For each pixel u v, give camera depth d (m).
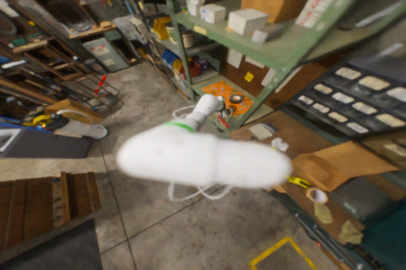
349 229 0.513
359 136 0.586
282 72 0.334
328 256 0.993
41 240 1.232
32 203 0.944
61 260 1.138
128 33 2.341
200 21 0.507
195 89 1.119
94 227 1.253
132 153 0.146
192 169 0.134
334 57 0.467
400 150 0.402
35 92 1.630
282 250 1.061
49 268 1.114
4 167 1.705
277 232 1.126
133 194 1.392
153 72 2.658
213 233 1.157
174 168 0.138
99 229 1.243
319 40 0.239
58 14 1.904
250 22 0.375
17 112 2.137
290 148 0.722
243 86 1.033
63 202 1.025
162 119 1.941
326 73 0.531
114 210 1.322
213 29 0.455
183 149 0.143
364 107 0.405
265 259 1.041
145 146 0.149
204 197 1.322
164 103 2.128
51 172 1.611
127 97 2.288
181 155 0.139
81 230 1.248
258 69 0.792
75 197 1.221
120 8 2.230
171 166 0.138
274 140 0.752
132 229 1.222
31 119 2.174
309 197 0.549
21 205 0.884
